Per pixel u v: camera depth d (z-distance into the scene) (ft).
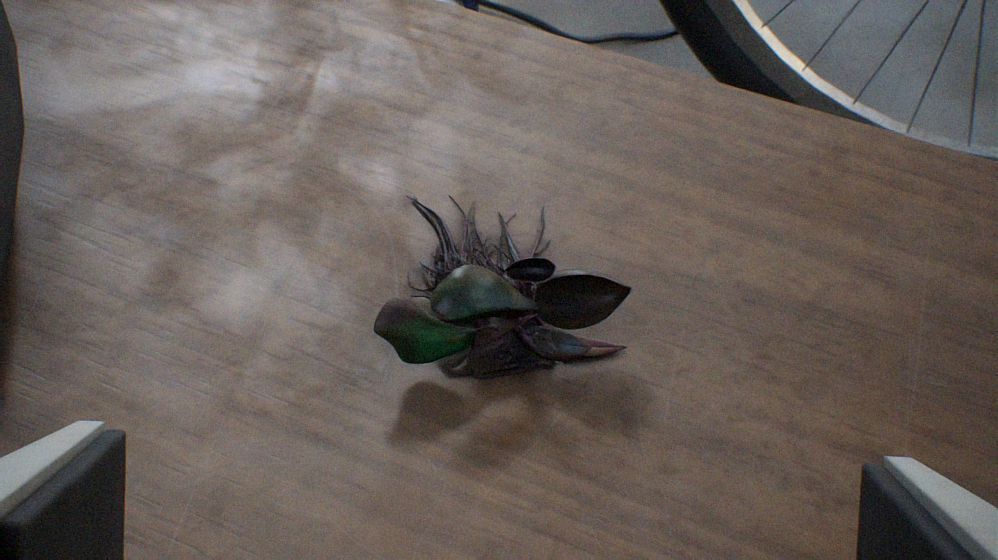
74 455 0.462
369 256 1.144
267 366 1.051
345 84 1.318
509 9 6.006
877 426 1.027
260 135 1.256
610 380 1.051
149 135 1.251
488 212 1.189
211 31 1.374
